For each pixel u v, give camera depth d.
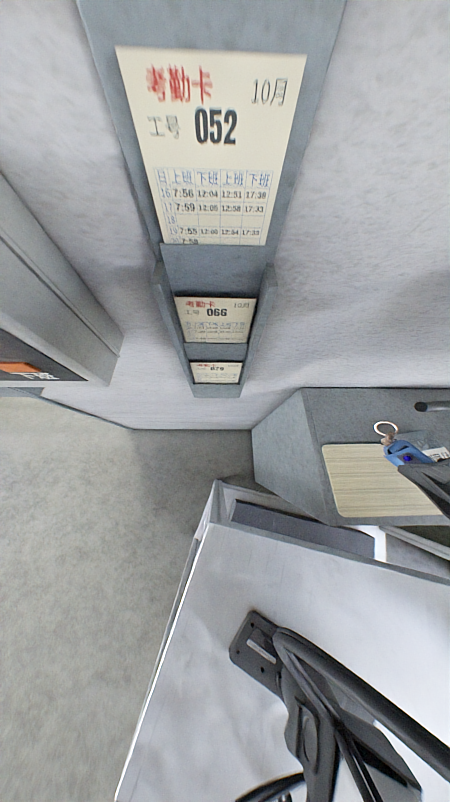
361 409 0.528
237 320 0.250
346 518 0.411
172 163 0.128
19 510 1.117
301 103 0.110
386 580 0.345
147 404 0.740
